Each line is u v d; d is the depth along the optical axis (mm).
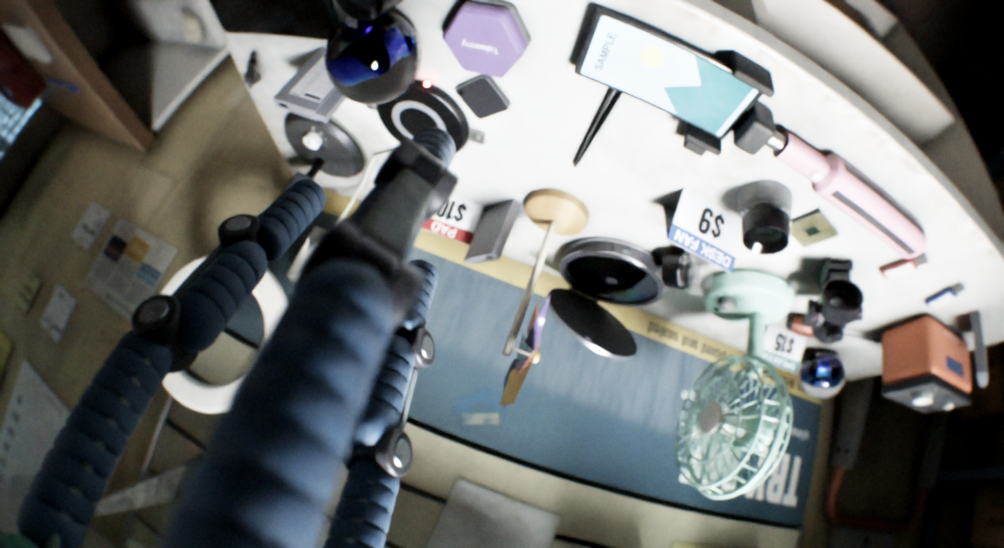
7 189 458
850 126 186
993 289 202
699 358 554
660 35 188
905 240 205
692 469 384
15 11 200
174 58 621
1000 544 295
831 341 298
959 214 178
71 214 499
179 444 403
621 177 335
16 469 313
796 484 497
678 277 383
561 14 213
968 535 476
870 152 192
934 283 248
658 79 215
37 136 501
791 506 483
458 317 529
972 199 311
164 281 495
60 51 285
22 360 386
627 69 218
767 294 365
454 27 223
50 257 462
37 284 435
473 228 463
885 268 267
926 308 281
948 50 472
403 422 118
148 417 420
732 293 392
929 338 270
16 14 206
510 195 425
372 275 53
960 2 362
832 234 270
